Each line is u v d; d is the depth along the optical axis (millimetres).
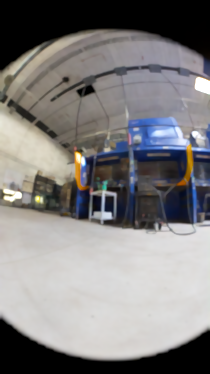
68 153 7922
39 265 316
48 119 4690
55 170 6658
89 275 342
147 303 171
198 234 858
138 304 173
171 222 2303
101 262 479
